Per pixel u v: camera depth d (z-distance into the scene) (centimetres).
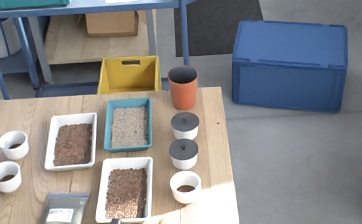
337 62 307.4
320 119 321.8
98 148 186.2
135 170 177.3
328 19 392.6
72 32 363.3
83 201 168.7
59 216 162.8
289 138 312.3
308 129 316.5
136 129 189.2
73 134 189.8
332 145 306.8
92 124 193.8
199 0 417.7
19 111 201.7
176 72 196.1
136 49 346.3
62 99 205.1
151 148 184.8
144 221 162.0
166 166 178.7
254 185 289.6
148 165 177.4
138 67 317.7
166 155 182.2
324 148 305.5
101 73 304.8
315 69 308.3
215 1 415.4
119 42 352.6
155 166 179.0
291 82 317.5
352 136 310.8
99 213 163.0
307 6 405.8
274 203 280.7
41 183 176.7
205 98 201.1
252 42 324.9
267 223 272.4
